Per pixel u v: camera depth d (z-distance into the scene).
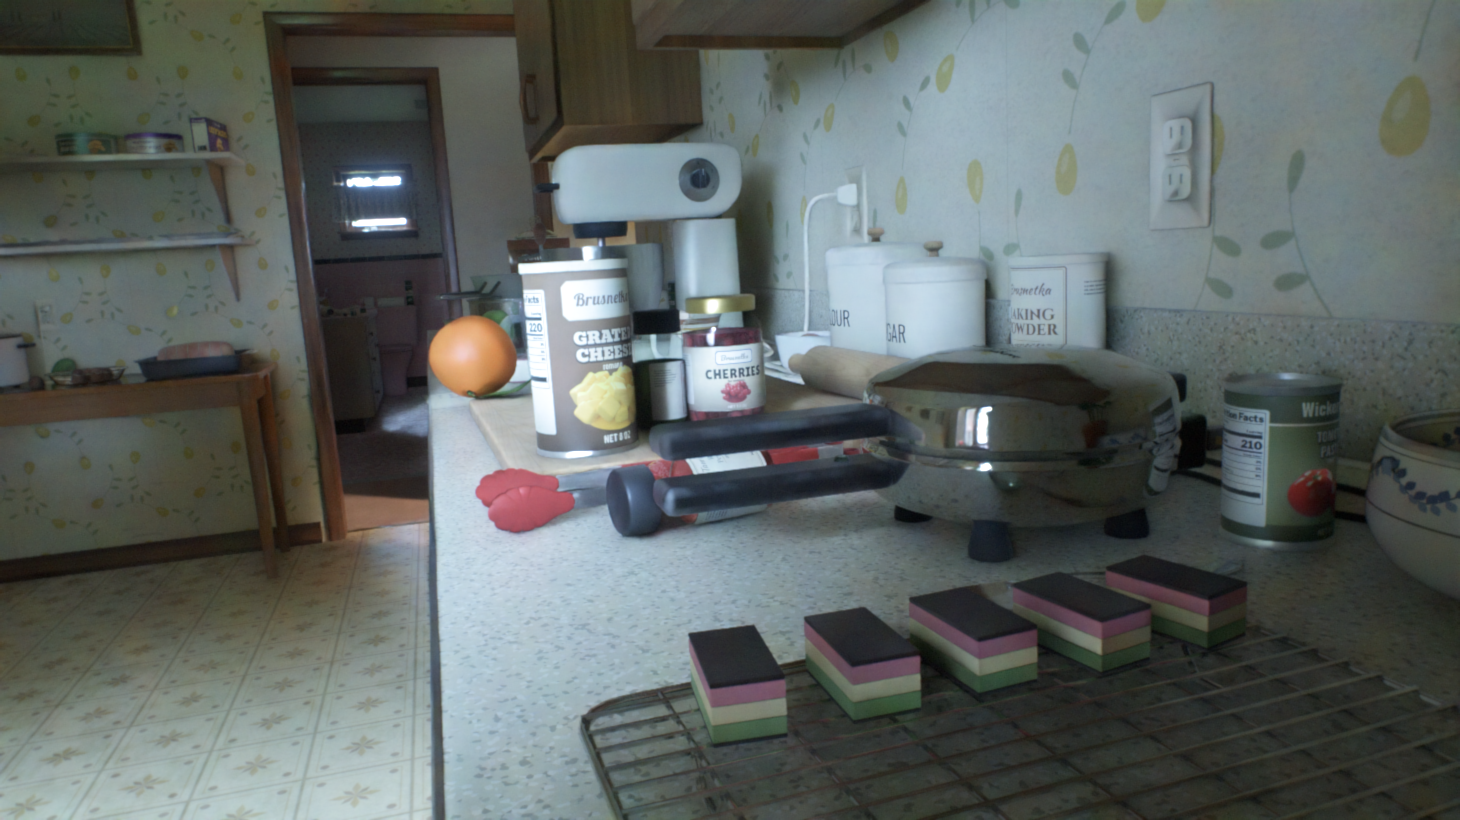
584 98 2.086
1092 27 0.918
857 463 0.533
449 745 0.351
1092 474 0.486
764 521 0.620
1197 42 0.798
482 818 0.303
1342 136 0.682
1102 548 0.529
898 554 0.539
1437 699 0.311
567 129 2.142
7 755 2.321
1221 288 0.801
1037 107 1.012
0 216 3.560
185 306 3.780
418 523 4.249
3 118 3.519
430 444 0.958
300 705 2.509
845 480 0.526
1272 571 0.479
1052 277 0.846
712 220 1.601
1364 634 0.401
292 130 3.796
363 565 3.687
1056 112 0.983
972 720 0.348
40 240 3.607
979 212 1.137
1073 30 0.945
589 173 1.525
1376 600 0.435
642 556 0.561
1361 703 0.308
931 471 0.510
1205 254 0.814
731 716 0.302
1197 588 0.355
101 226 3.659
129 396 3.373
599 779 0.294
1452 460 0.382
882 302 1.161
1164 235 0.857
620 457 0.756
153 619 3.217
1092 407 0.484
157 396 3.399
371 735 2.325
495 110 5.085
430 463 0.863
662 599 0.489
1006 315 1.068
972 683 0.329
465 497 0.730
